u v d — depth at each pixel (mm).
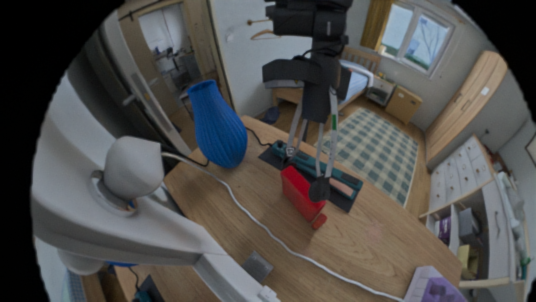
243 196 361
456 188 819
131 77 151
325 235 322
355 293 262
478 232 516
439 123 1363
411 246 307
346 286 270
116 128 257
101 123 155
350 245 312
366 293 261
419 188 1303
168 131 357
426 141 1671
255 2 517
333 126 165
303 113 196
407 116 1783
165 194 370
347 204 355
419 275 246
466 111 717
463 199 633
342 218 341
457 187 808
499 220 258
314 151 438
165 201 326
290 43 1175
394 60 1351
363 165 1384
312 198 228
